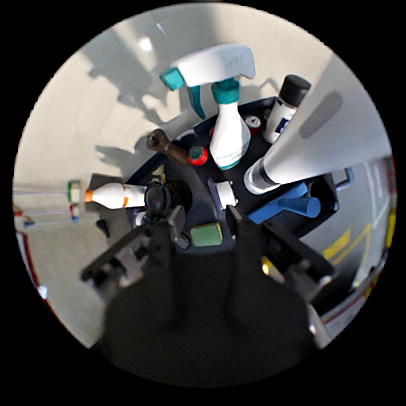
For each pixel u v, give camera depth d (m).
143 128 0.318
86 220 0.749
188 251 0.319
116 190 0.204
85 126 0.129
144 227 0.061
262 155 0.245
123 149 0.356
